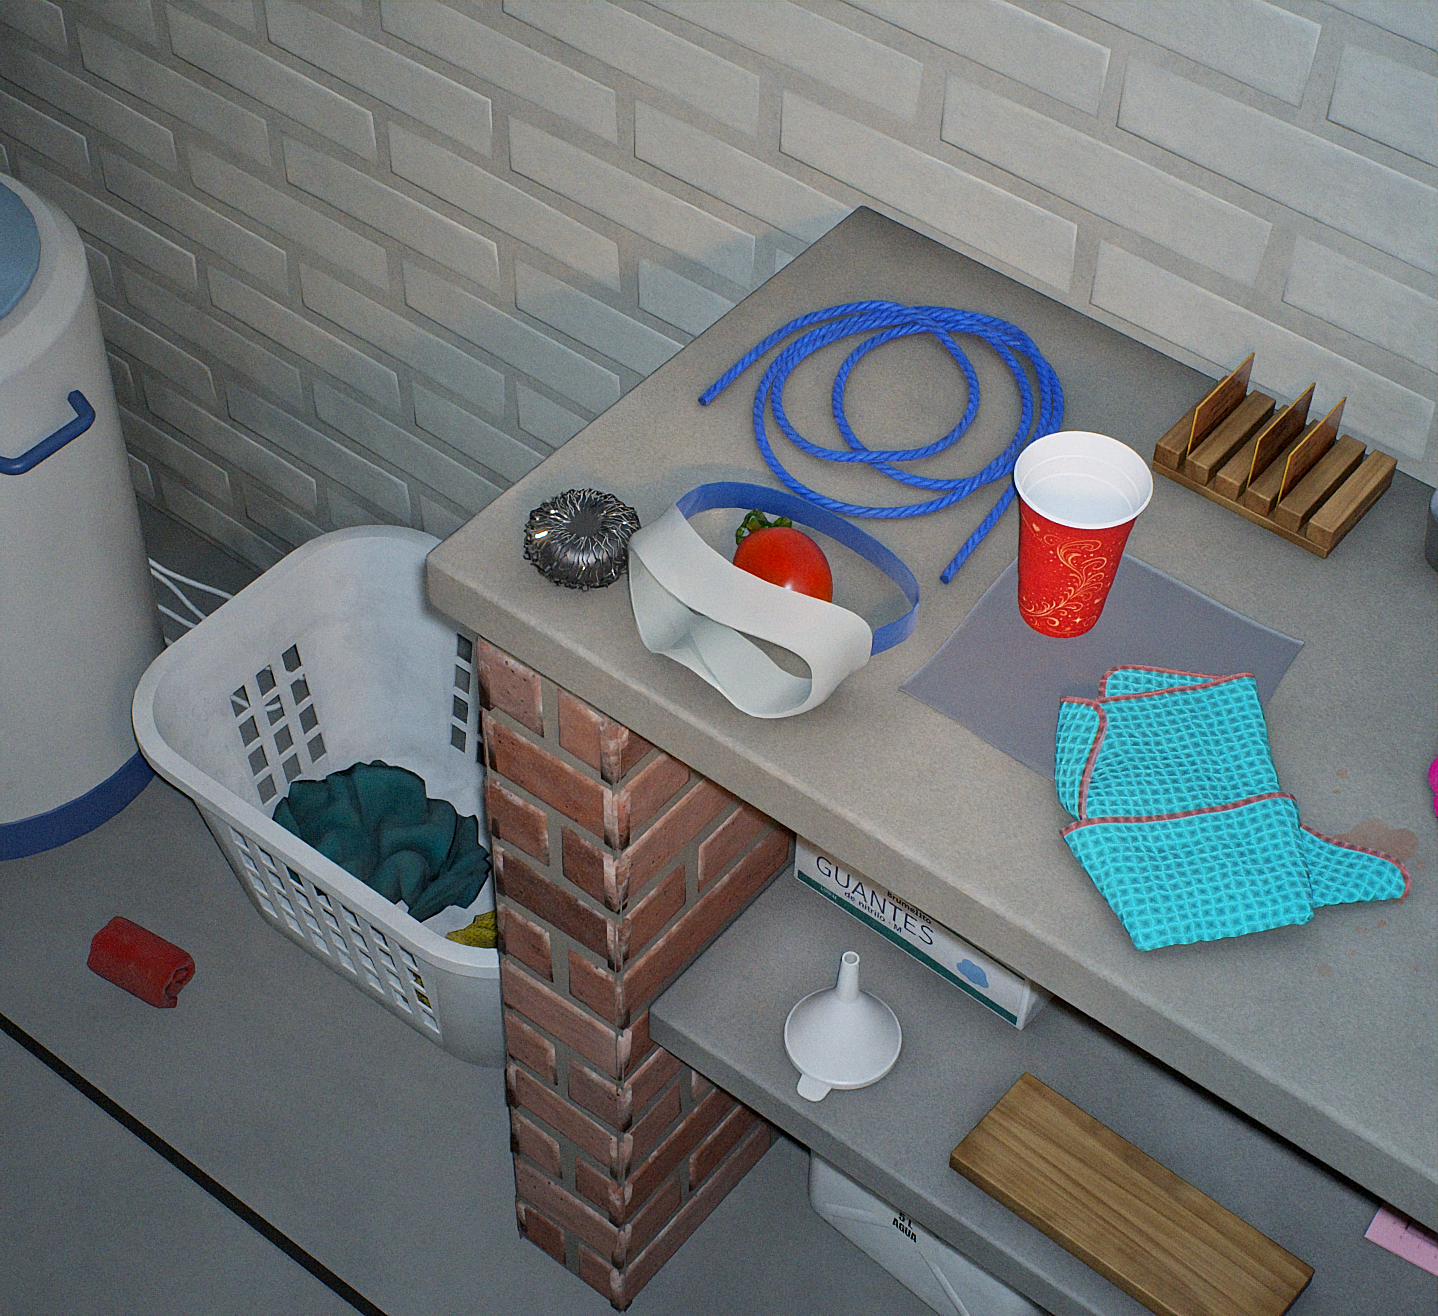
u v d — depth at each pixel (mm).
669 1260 2216
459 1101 2318
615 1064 1906
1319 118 1535
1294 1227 1772
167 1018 2371
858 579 1578
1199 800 1448
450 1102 2317
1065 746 1463
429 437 2377
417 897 2410
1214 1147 1814
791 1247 2227
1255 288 1643
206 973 2406
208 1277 2196
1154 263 1685
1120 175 1658
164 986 2344
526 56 1967
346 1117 2305
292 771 2572
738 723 1498
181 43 2254
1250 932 1391
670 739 1526
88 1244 2214
